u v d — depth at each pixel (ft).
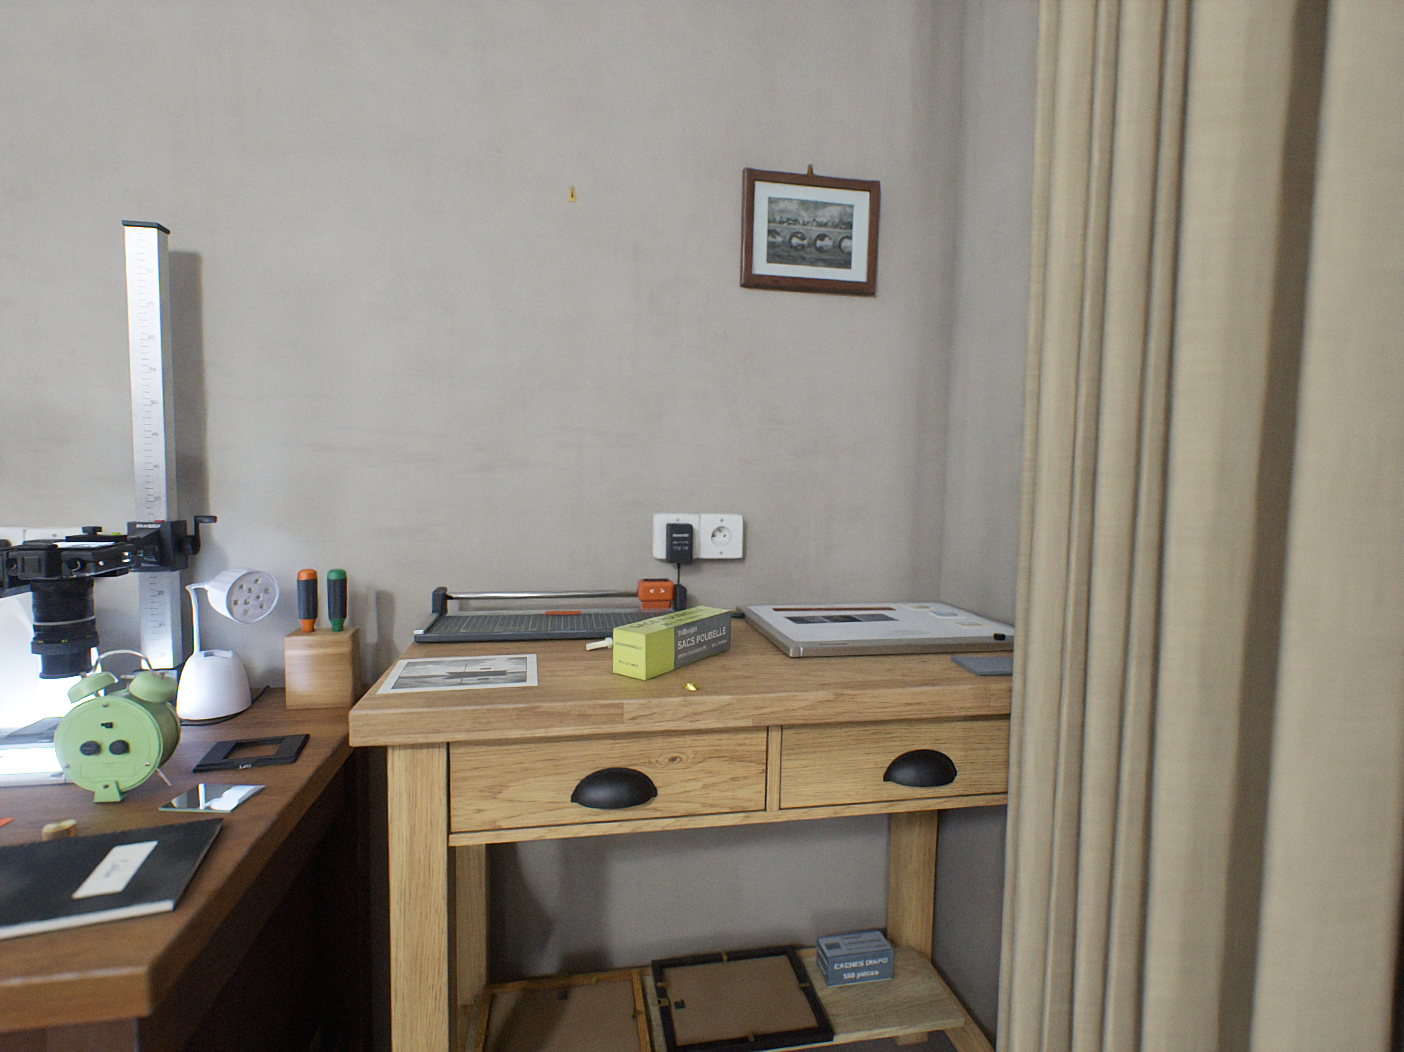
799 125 4.317
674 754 2.764
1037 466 2.160
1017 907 2.247
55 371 3.694
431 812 2.586
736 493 4.413
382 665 4.101
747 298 4.336
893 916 4.534
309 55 3.803
